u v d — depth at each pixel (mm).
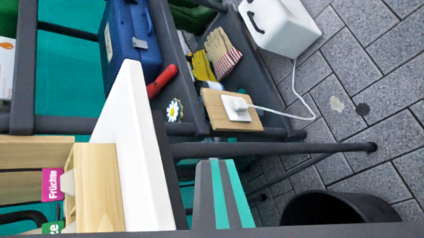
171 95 749
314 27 858
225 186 78
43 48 1125
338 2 849
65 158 509
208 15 1397
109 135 349
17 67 459
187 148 352
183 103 691
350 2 817
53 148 462
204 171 91
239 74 1061
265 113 939
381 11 744
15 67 458
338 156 830
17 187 565
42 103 1029
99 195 283
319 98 894
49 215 830
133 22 822
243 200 69
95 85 1190
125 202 286
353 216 781
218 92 724
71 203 334
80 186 277
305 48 907
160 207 234
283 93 1021
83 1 1423
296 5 891
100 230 267
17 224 776
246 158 1010
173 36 776
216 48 1142
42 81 1060
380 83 739
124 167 293
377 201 672
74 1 1388
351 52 809
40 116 445
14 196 605
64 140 457
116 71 771
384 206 662
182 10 1352
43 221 547
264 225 1076
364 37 779
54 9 1285
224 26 1153
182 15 1364
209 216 62
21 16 520
